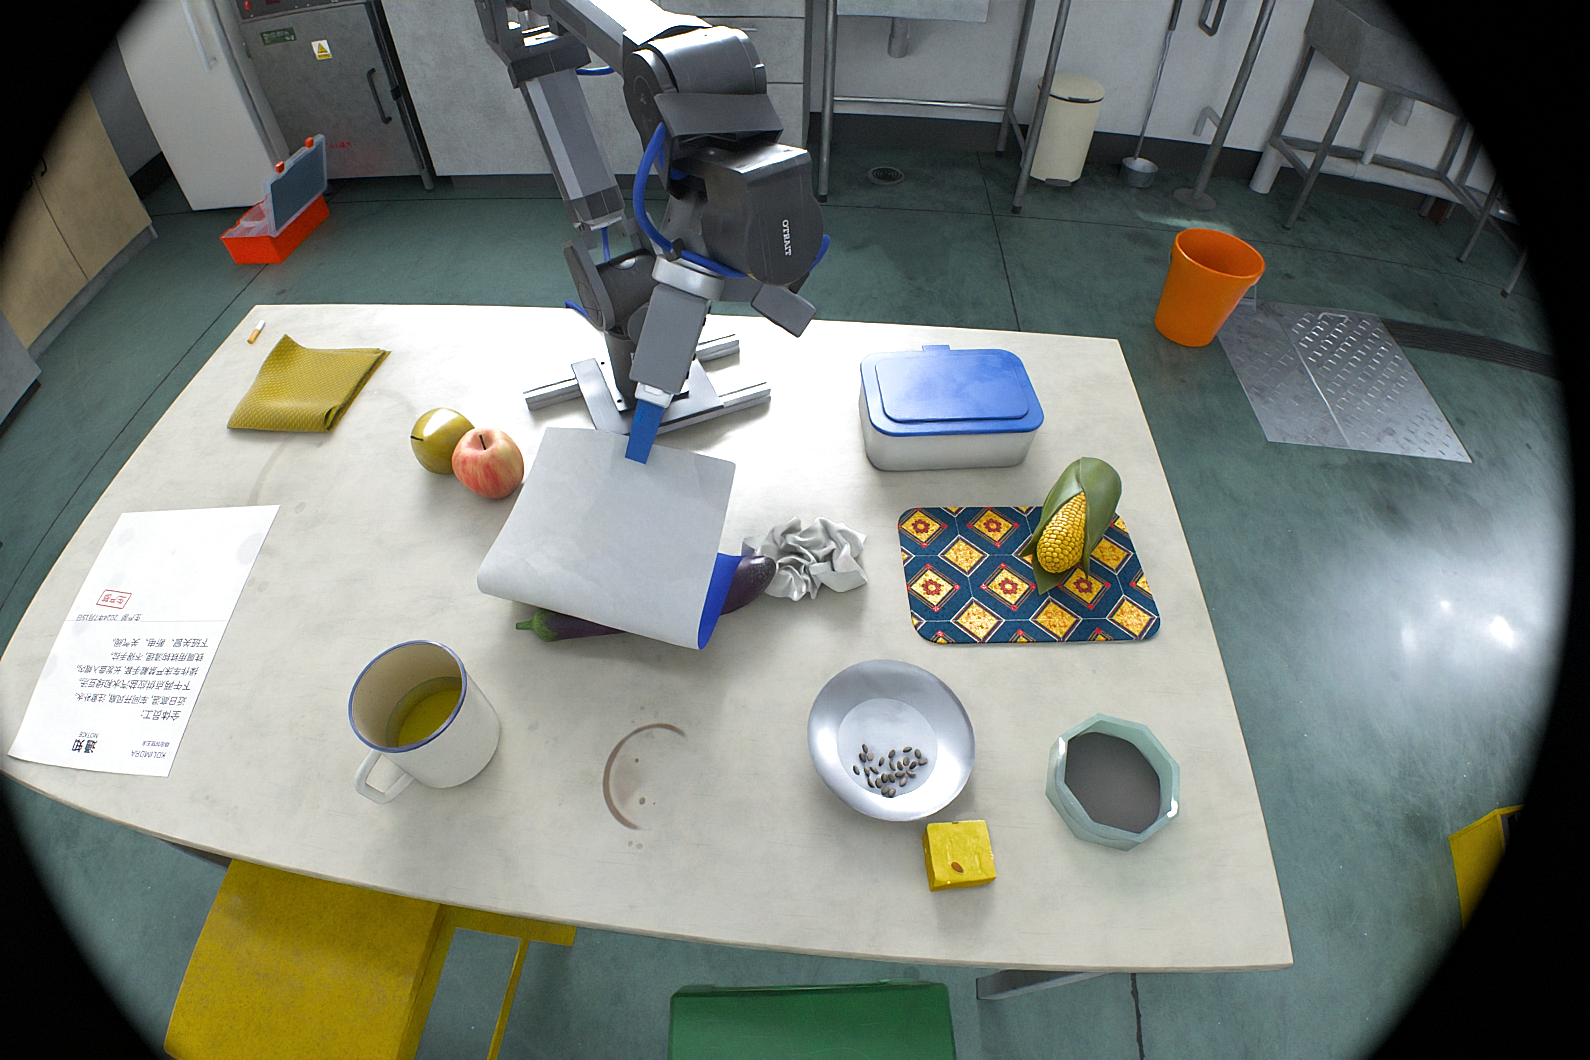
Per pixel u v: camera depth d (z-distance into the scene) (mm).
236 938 705
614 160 2503
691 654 601
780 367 835
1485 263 2470
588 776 537
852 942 463
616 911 477
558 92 593
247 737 552
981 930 465
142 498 722
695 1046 659
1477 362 2034
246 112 2333
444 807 521
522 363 846
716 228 421
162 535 687
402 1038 660
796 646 604
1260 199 2657
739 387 783
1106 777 521
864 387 720
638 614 536
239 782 528
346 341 885
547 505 582
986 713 564
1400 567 1531
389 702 529
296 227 2466
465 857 498
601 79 2276
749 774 537
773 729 559
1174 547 664
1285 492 1681
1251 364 1993
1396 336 2106
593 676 589
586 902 480
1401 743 1265
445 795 527
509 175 2649
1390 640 1412
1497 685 1323
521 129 2433
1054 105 2426
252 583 650
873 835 507
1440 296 2271
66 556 671
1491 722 1271
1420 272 2368
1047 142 2531
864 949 460
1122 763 527
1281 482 1701
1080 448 747
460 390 818
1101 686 577
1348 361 2012
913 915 473
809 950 461
